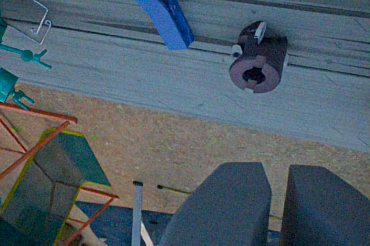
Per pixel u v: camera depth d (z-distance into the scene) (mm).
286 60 319
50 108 2478
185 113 474
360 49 316
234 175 131
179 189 3020
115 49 408
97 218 4511
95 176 3316
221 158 2383
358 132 408
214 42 357
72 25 394
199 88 423
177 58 391
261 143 2102
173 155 2541
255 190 120
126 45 397
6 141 3228
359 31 301
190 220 105
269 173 2368
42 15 395
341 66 337
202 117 471
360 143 423
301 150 2049
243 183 125
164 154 2566
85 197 3949
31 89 2337
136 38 384
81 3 364
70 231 5232
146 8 320
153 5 314
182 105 461
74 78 479
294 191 128
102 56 425
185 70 404
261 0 303
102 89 482
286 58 321
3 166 3858
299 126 429
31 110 2537
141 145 2552
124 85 461
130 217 4087
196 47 369
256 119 442
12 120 2810
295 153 2091
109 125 2444
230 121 460
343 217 105
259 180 127
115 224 4526
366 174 2063
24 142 3126
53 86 511
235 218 105
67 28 405
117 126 2423
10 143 3237
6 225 2535
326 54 331
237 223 103
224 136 2151
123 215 4099
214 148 2300
